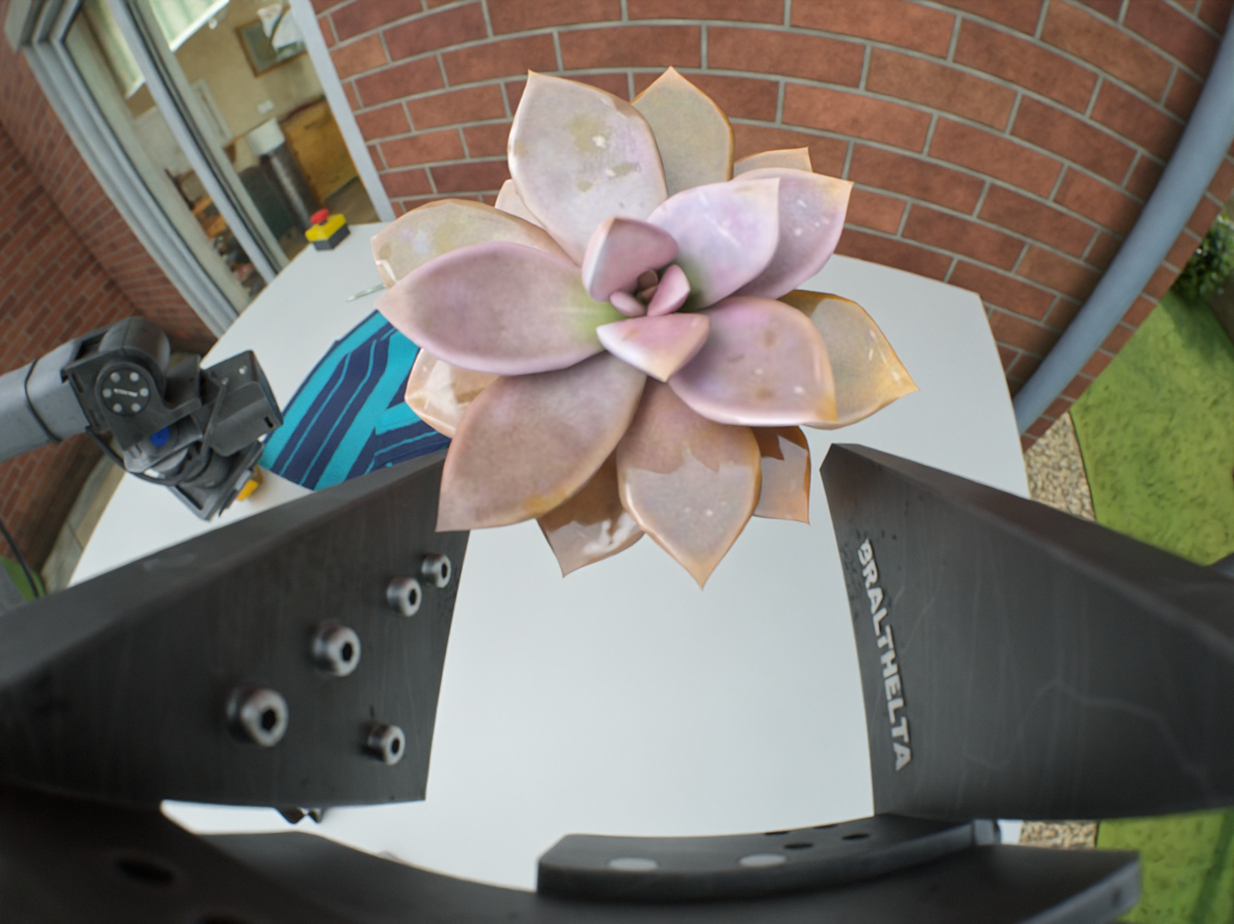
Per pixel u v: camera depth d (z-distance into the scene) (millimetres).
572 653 362
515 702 343
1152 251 323
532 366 78
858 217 604
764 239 68
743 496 83
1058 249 470
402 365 564
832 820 266
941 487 53
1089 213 395
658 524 84
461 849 275
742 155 589
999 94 345
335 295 700
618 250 67
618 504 99
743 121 541
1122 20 159
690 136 89
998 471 406
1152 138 246
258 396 277
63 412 156
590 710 336
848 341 91
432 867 266
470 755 320
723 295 78
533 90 74
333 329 642
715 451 87
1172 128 213
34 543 1315
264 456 510
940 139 442
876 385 88
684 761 308
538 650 366
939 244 578
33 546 1307
